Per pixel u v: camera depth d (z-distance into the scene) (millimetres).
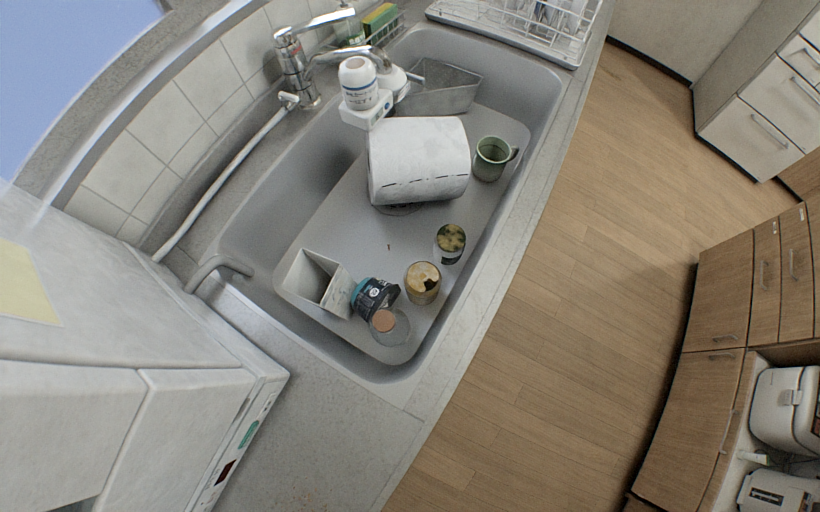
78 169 274
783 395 532
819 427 392
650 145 1616
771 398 572
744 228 1416
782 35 793
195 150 456
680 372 1037
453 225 601
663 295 1287
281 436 378
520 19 658
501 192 733
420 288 529
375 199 611
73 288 165
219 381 238
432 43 725
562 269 1344
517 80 704
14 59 158
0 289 91
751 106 1188
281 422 385
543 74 647
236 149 533
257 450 369
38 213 198
